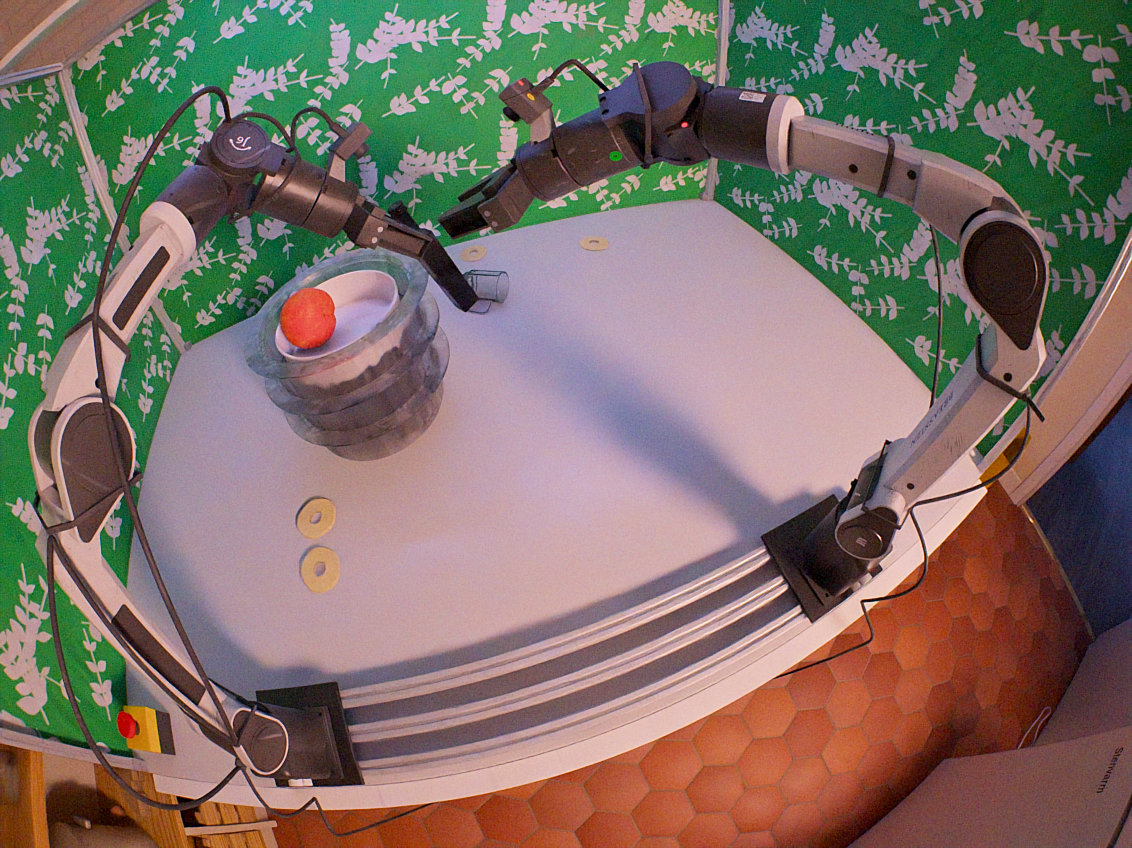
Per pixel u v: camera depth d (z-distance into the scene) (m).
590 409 0.654
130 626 0.144
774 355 0.716
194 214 0.204
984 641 0.849
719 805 0.733
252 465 0.601
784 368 0.696
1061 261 0.301
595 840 0.695
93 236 0.447
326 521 0.533
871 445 0.584
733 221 1.047
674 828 0.703
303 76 0.567
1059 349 0.345
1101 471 1.115
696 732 0.889
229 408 0.688
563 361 0.721
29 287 0.268
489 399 0.674
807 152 0.216
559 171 0.314
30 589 0.192
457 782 0.331
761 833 0.649
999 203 0.148
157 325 0.719
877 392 0.653
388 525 0.538
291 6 0.439
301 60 0.539
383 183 0.820
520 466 0.595
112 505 0.141
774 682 0.951
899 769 0.668
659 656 0.408
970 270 0.163
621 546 0.515
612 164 0.303
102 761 0.061
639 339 0.749
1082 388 0.765
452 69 0.690
